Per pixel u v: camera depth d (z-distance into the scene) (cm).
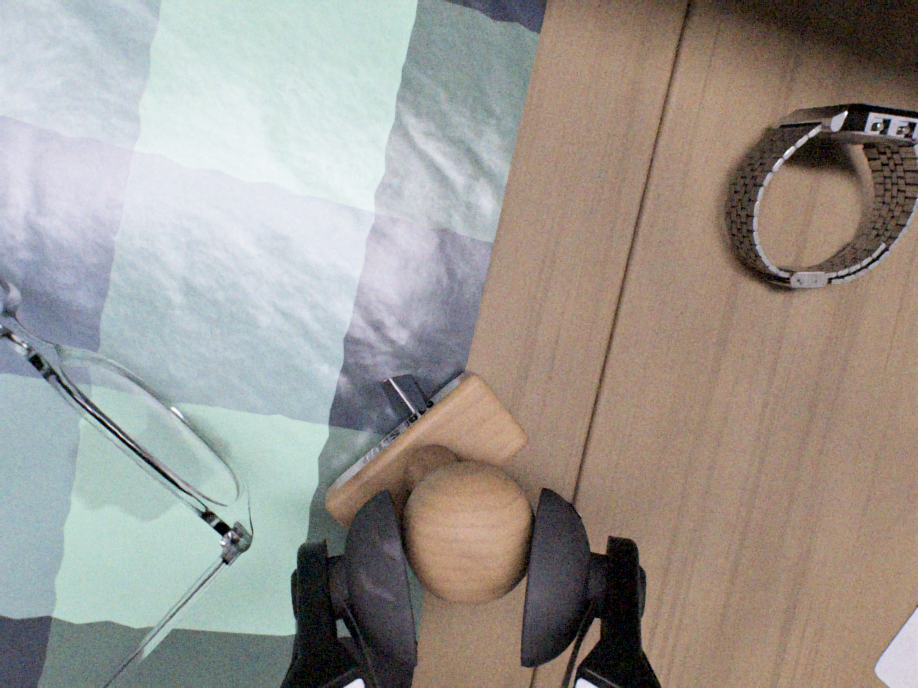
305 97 17.9
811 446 23.5
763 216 22.1
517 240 20.0
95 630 18.0
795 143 19.1
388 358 19.1
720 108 21.2
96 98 16.7
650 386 21.6
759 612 23.7
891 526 24.8
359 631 13.1
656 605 22.6
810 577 24.1
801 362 23.0
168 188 17.3
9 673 17.5
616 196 20.6
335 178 18.3
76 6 16.4
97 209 16.9
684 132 21.0
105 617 18.0
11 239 16.5
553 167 20.0
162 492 18.0
